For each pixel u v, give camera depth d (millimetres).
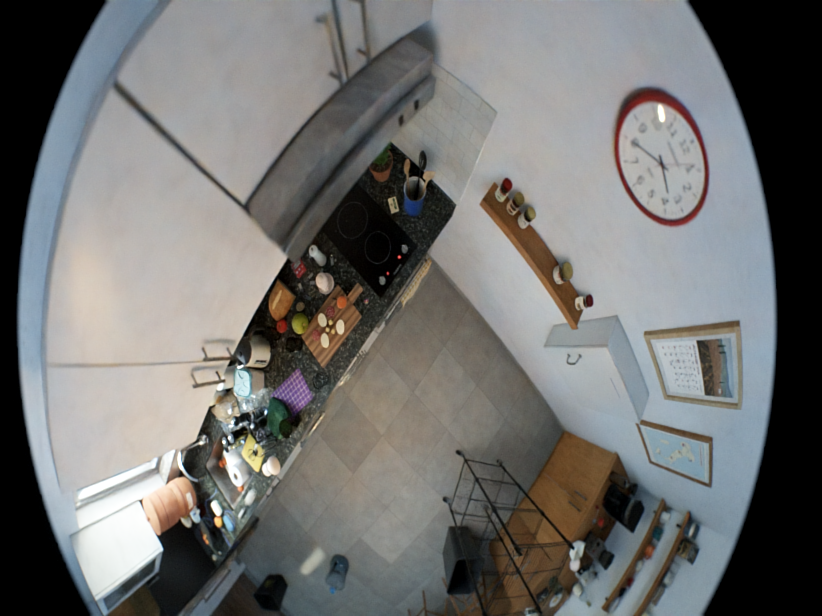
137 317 277
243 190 423
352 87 471
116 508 455
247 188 431
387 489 2101
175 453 1011
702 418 309
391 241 1308
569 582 1124
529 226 859
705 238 182
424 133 981
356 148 525
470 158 878
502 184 778
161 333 366
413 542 2057
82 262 109
